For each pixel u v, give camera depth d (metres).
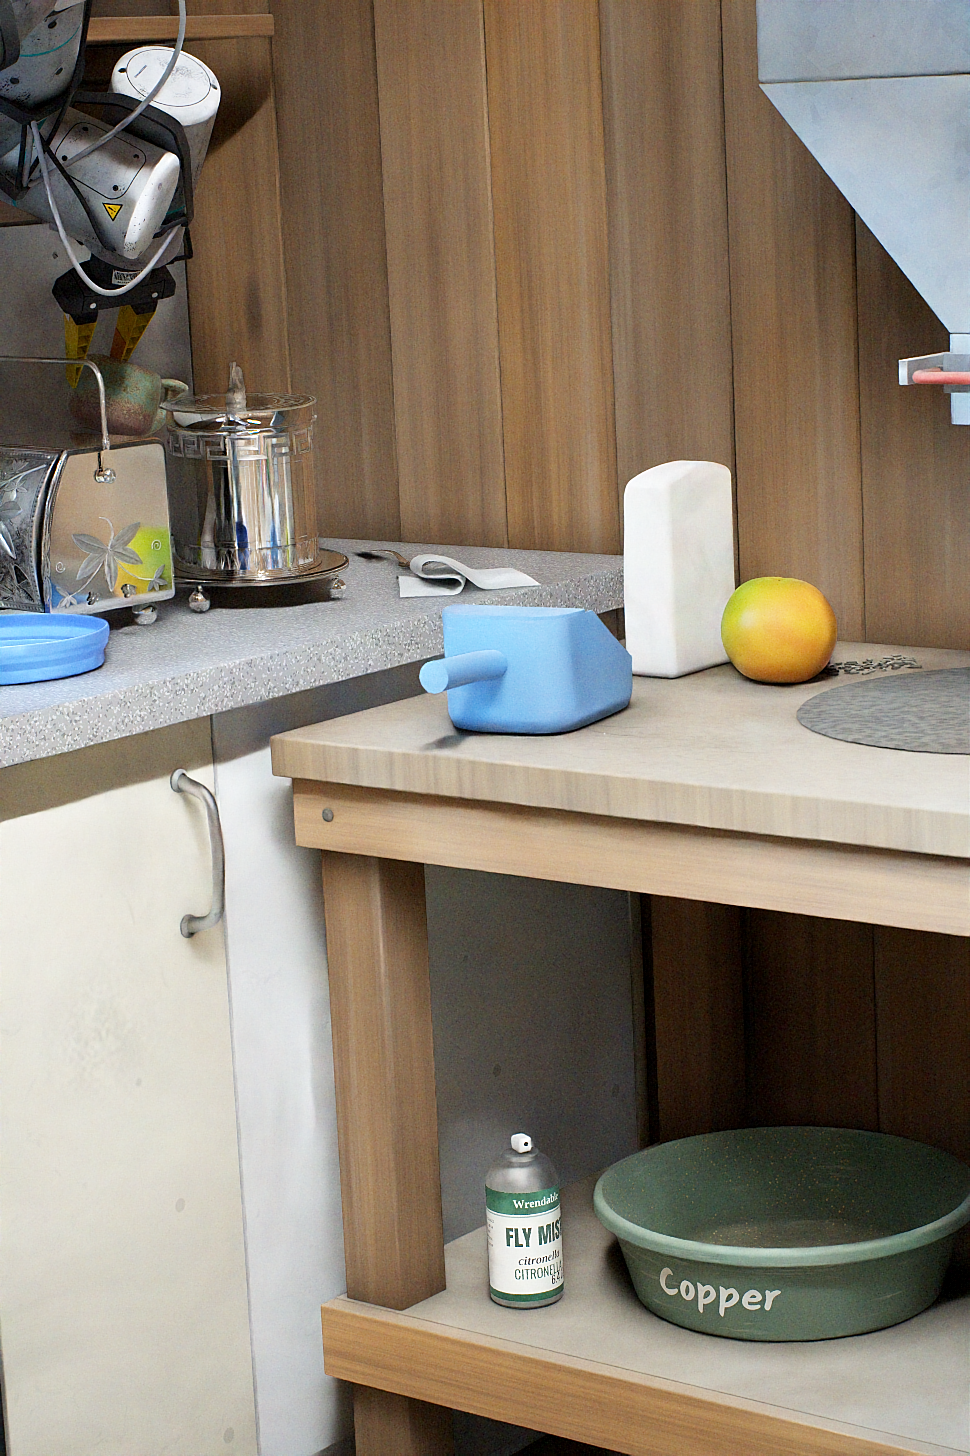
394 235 3.420
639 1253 2.841
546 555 3.338
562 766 2.649
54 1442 2.761
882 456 3.108
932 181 2.691
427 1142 2.921
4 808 2.655
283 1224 2.972
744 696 2.910
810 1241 3.016
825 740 2.702
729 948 3.282
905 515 3.105
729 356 3.194
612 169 3.237
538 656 2.751
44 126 2.872
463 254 3.369
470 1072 3.174
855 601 3.156
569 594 3.169
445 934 3.125
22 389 3.425
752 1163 3.061
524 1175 2.881
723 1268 2.775
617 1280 2.961
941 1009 3.181
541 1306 2.903
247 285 3.558
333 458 3.527
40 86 2.773
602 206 3.253
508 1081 3.223
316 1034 2.987
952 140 2.668
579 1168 3.331
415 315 3.422
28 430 3.437
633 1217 2.977
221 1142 2.896
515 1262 2.892
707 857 2.590
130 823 2.772
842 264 3.097
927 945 3.177
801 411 3.154
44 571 2.903
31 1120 2.708
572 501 3.342
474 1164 3.191
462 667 2.694
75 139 2.872
